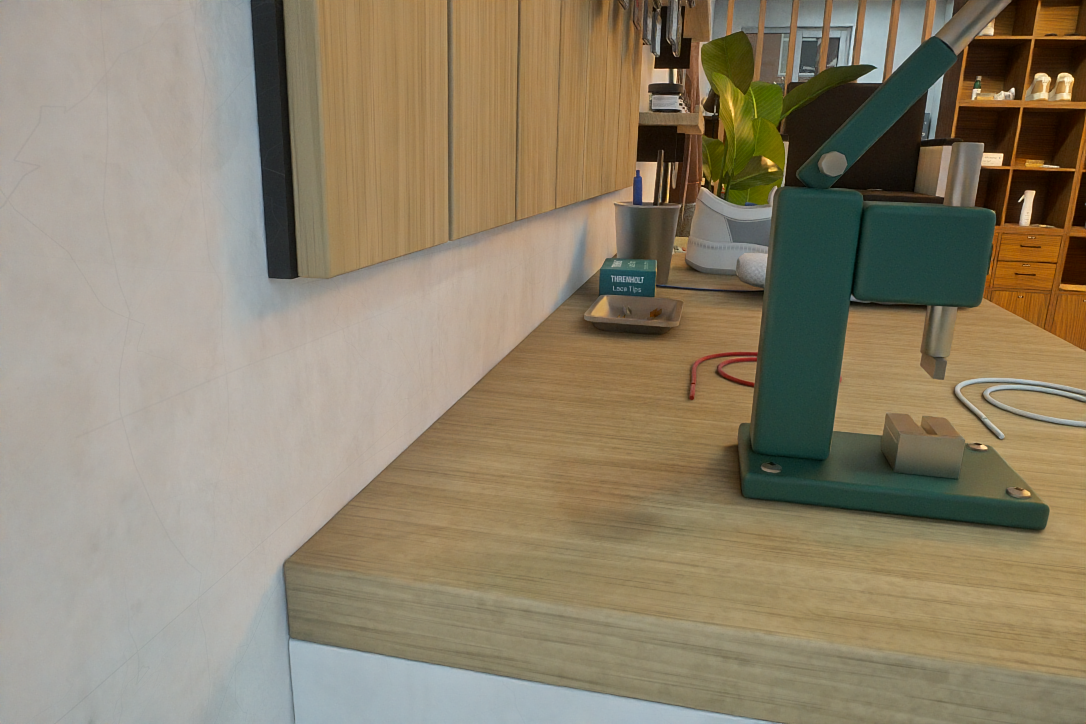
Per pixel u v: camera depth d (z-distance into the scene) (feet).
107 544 0.606
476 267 1.526
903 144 10.161
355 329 1.016
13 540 0.519
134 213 0.607
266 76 0.742
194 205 0.678
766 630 0.763
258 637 0.839
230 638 0.786
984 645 0.744
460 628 0.835
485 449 1.216
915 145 10.139
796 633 0.759
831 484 1.026
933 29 24.755
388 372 1.136
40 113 0.513
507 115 1.407
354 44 0.803
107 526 0.605
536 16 1.559
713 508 1.029
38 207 0.518
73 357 0.559
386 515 0.987
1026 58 13.604
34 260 0.519
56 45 0.521
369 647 0.870
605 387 1.560
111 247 0.586
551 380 1.599
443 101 1.076
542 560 0.886
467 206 1.221
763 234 3.057
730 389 1.567
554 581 0.843
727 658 0.771
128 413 0.618
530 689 0.835
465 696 0.857
